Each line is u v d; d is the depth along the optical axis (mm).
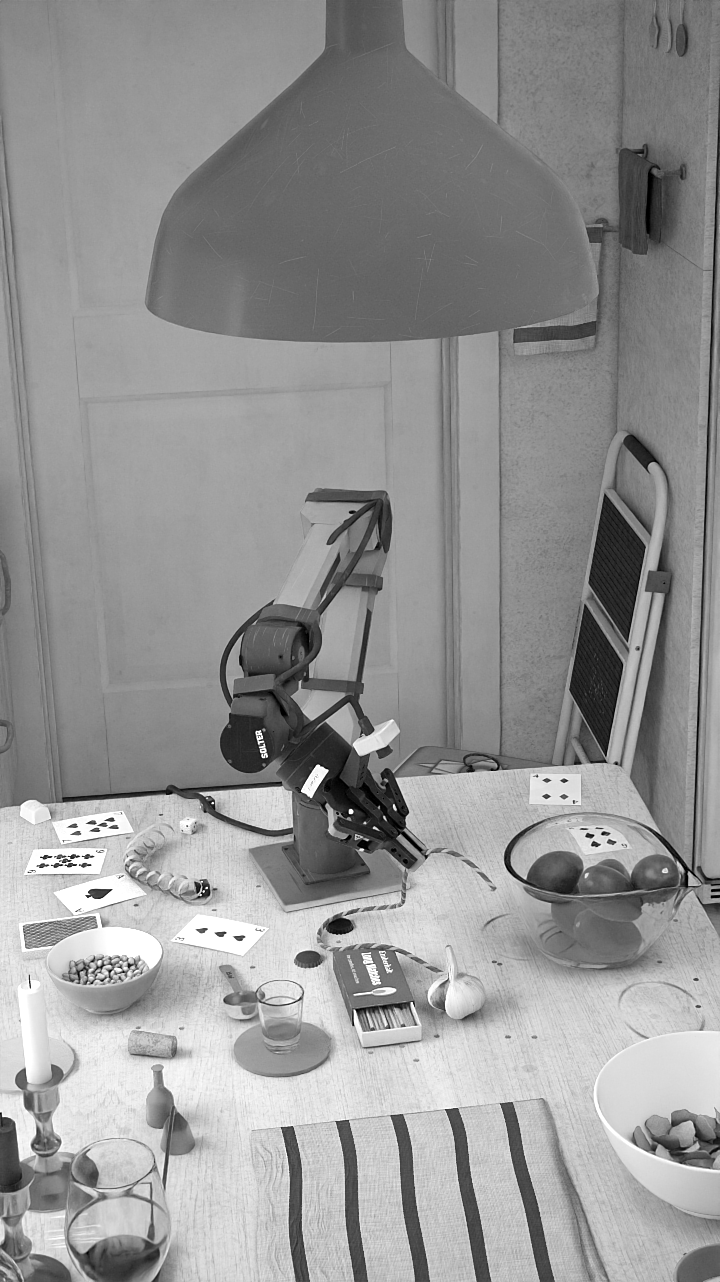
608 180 3790
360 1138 1821
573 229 1393
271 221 1324
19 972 2118
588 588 4011
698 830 3632
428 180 1328
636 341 3756
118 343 3873
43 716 4043
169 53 3696
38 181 3748
